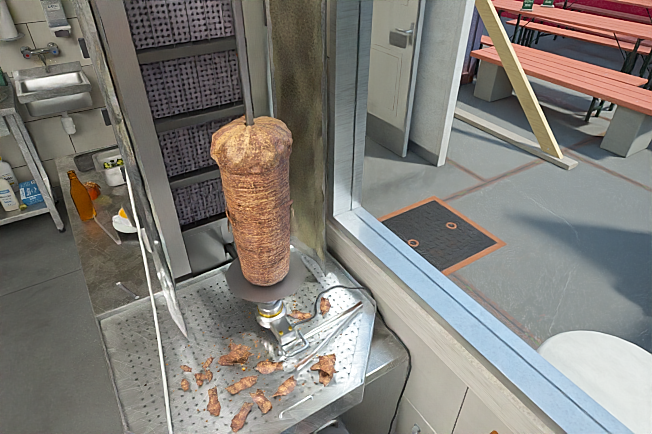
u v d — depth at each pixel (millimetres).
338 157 1221
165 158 1086
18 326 2307
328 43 1062
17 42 2675
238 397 1001
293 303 1231
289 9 942
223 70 1052
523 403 873
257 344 1119
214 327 1163
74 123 3077
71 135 3107
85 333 2270
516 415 880
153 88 986
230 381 1034
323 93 940
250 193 834
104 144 3260
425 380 1183
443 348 1027
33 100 2602
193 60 1002
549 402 846
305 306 1222
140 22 905
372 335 1170
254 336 1139
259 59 1063
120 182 1840
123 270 1432
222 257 1324
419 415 1278
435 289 1089
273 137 801
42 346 2204
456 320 1009
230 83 1078
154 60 932
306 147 1110
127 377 1042
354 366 1066
